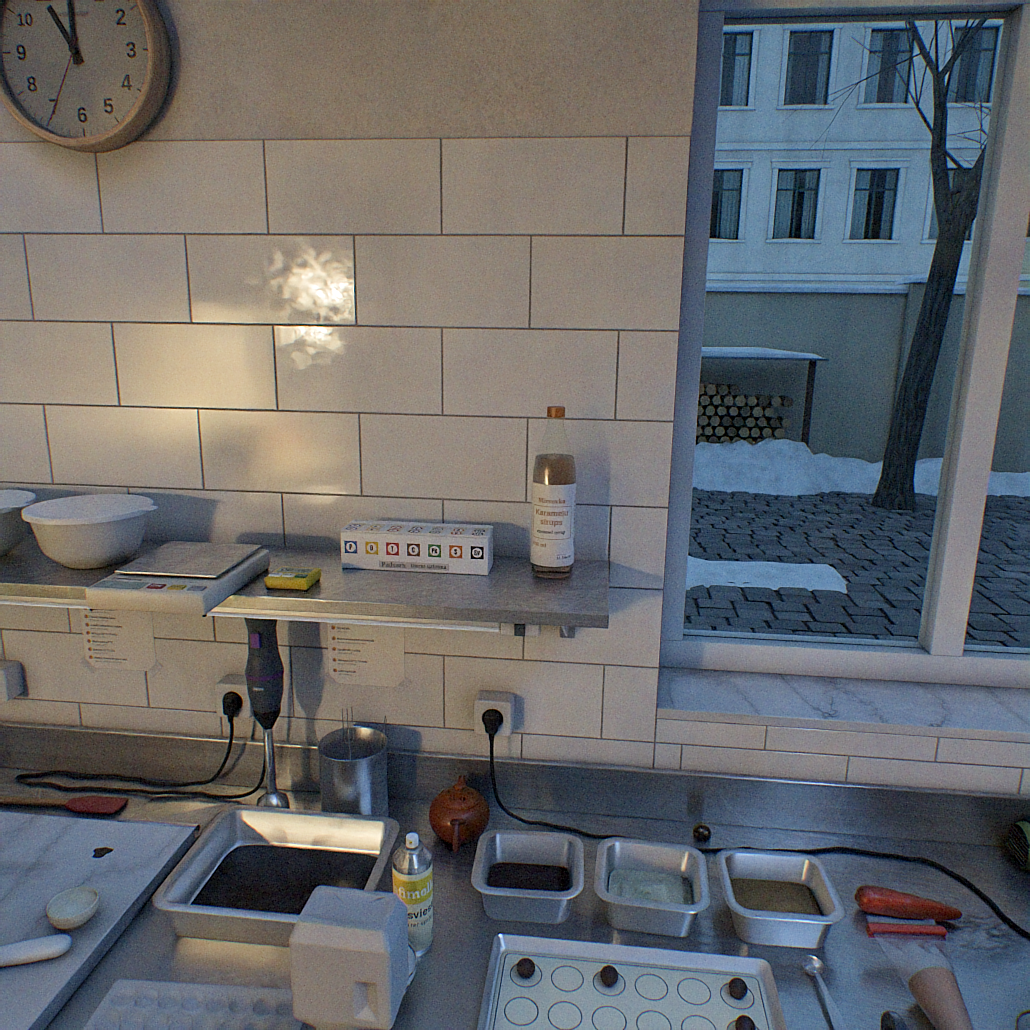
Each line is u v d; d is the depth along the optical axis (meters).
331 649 1.515
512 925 1.229
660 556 1.404
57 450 1.487
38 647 1.586
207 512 1.481
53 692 1.606
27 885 1.256
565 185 1.284
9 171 1.379
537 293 1.327
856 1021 1.067
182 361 1.421
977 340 1.444
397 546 1.324
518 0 1.235
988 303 1.428
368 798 1.419
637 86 1.244
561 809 1.520
